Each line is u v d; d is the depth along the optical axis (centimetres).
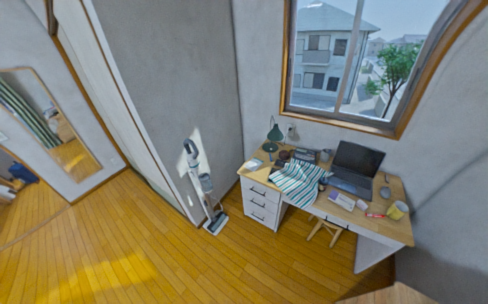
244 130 164.6
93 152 191.4
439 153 72.8
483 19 44.4
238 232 143.2
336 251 118.6
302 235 134.3
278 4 84.4
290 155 125.8
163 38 71.3
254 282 108.3
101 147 198.8
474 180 62.0
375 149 97.0
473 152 63.2
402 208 70.4
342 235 128.7
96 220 161.3
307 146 129.7
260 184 108.3
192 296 102.8
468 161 65.8
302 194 93.2
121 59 59.3
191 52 87.6
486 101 53.7
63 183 167.4
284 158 120.5
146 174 167.1
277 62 106.1
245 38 109.1
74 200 181.5
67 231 148.7
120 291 104.4
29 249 131.0
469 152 64.0
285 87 118.5
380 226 69.8
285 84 116.5
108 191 199.7
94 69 85.2
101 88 96.8
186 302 99.6
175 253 130.4
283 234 137.3
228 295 102.5
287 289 101.9
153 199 184.0
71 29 75.6
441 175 76.8
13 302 98.9
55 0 66.8
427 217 83.4
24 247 133.0
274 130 101.5
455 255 60.1
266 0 86.6
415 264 78.8
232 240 137.4
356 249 116.8
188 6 75.6
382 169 100.4
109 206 178.0
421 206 92.6
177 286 108.7
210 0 85.4
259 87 126.0
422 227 84.7
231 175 176.2
